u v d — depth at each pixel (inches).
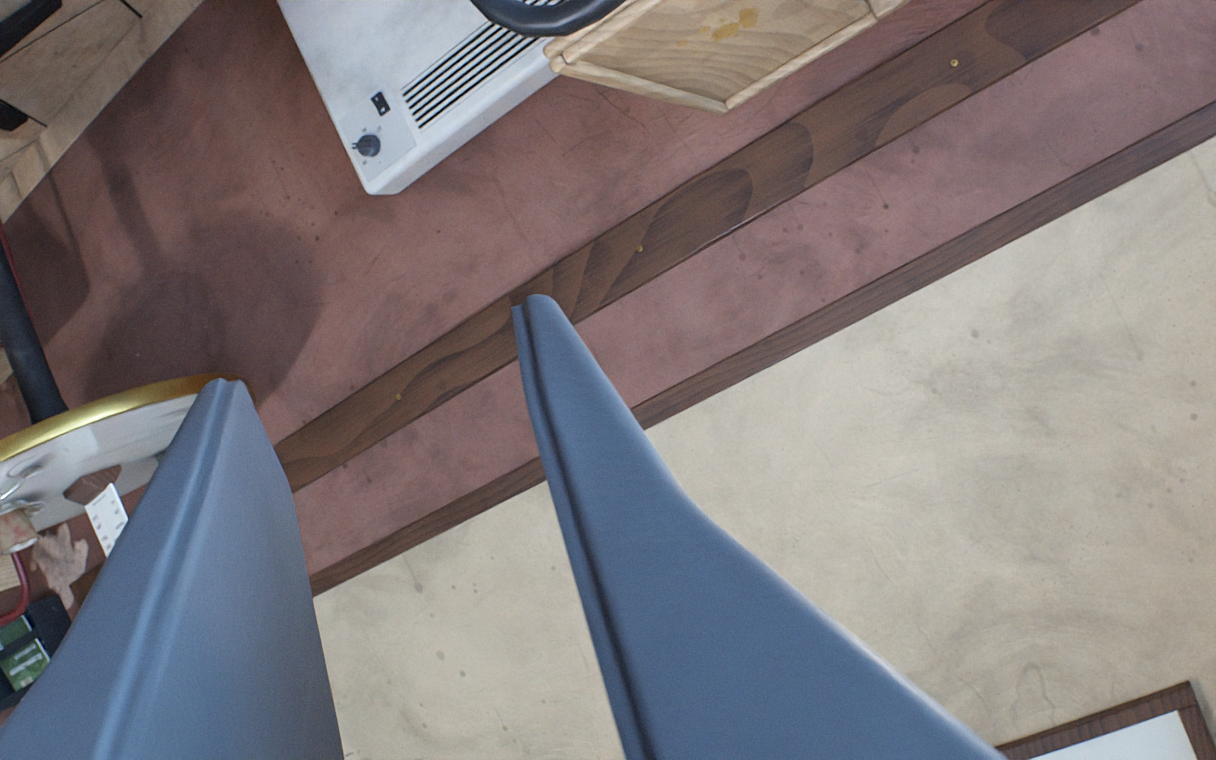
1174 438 46.19
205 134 70.27
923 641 53.55
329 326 67.84
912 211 50.06
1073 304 47.38
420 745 70.83
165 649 2.26
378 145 58.76
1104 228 46.12
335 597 71.92
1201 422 45.49
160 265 74.44
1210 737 46.71
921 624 53.46
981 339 49.69
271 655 2.84
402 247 64.12
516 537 64.04
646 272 56.43
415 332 64.75
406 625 69.37
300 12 60.15
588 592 2.10
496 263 61.26
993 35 46.19
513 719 66.69
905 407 52.00
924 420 51.67
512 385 62.19
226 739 2.44
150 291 75.40
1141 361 46.35
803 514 55.45
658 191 55.93
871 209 50.97
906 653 54.08
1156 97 43.88
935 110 48.10
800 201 52.54
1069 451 48.60
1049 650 50.55
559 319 2.97
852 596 54.95
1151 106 44.06
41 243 80.91
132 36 72.05
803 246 52.89
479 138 60.34
